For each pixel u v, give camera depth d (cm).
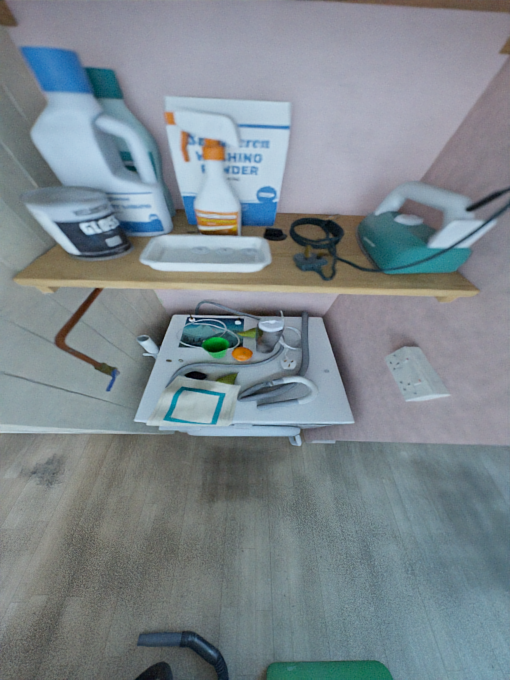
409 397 48.7
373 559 100.5
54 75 27.1
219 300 101.0
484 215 38.6
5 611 87.1
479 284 38.9
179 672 79.2
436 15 32.6
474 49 35.5
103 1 31.8
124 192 39.0
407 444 135.0
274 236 48.8
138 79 38.7
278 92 40.0
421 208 52.7
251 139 38.1
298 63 36.9
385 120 43.5
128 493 113.9
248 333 84.9
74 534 102.8
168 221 47.0
